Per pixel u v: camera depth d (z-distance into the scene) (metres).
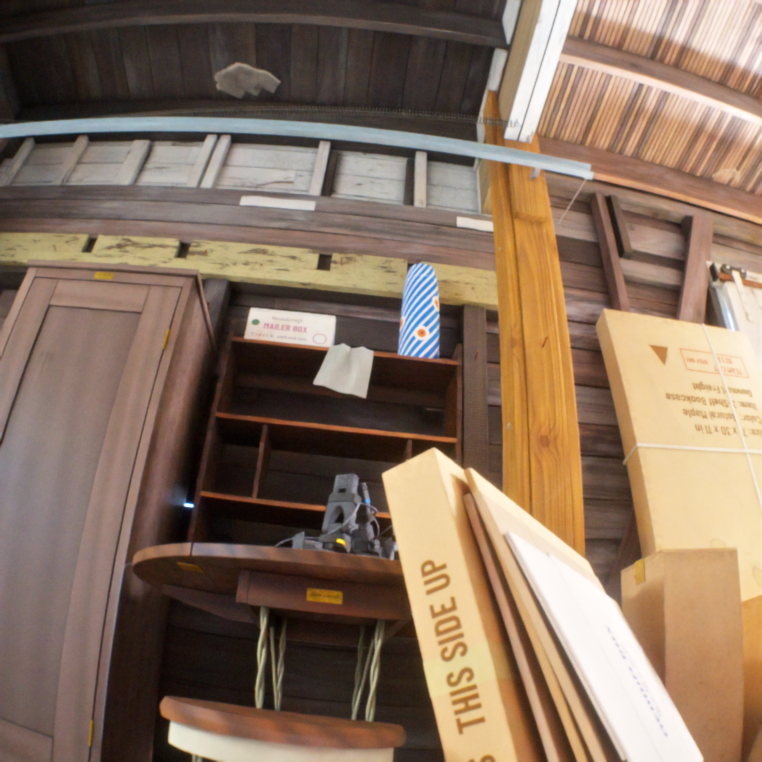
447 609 0.687
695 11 2.239
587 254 2.881
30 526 1.392
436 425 2.342
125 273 1.813
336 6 2.421
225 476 2.159
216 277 2.468
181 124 2.048
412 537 0.763
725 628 1.191
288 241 2.601
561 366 1.843
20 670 1.195
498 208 2.237
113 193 2.680
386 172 3.028
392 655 1.897
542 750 0.613
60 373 1.625
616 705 0.597
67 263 1.798
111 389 1.619
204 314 1.998
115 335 1.707
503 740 0.566
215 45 2.720
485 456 2.187
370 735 0.551
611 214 2.978
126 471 1.498
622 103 2.834
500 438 2.338
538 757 0.594
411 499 0.792
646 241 2.991
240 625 1.898
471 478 0.825
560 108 2.935
